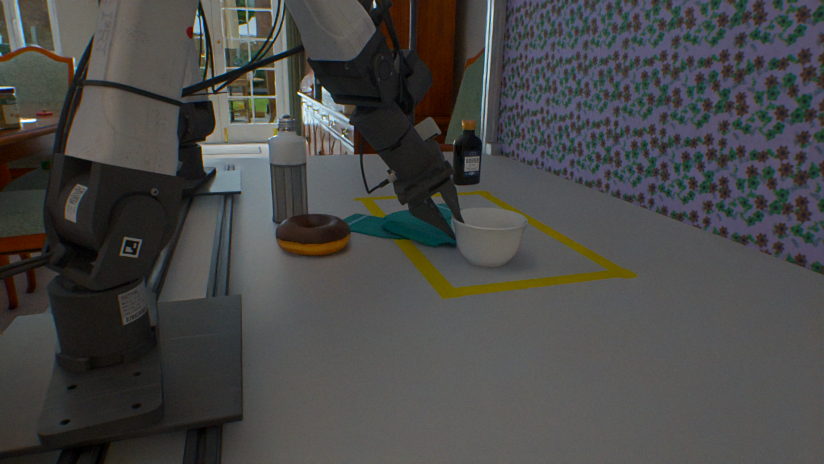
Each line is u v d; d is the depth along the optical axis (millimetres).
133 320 375
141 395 338
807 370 456
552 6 1240
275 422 372
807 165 694
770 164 745
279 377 426
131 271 356
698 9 843
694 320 546
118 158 342
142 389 344
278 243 700
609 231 845
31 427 317
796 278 670
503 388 421
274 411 384
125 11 340
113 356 370
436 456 344
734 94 793
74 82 401
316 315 533
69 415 315
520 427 375
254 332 495
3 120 1692
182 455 336
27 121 1930
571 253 737
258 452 342
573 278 648
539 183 1185
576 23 1157
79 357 361
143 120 357
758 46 748
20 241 1645
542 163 1338
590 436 367
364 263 676
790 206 721
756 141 764
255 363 444
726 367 459
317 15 493
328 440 356
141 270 362
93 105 348
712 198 847
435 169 645
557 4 1220
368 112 602
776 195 740
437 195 1043
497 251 656
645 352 481
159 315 466
